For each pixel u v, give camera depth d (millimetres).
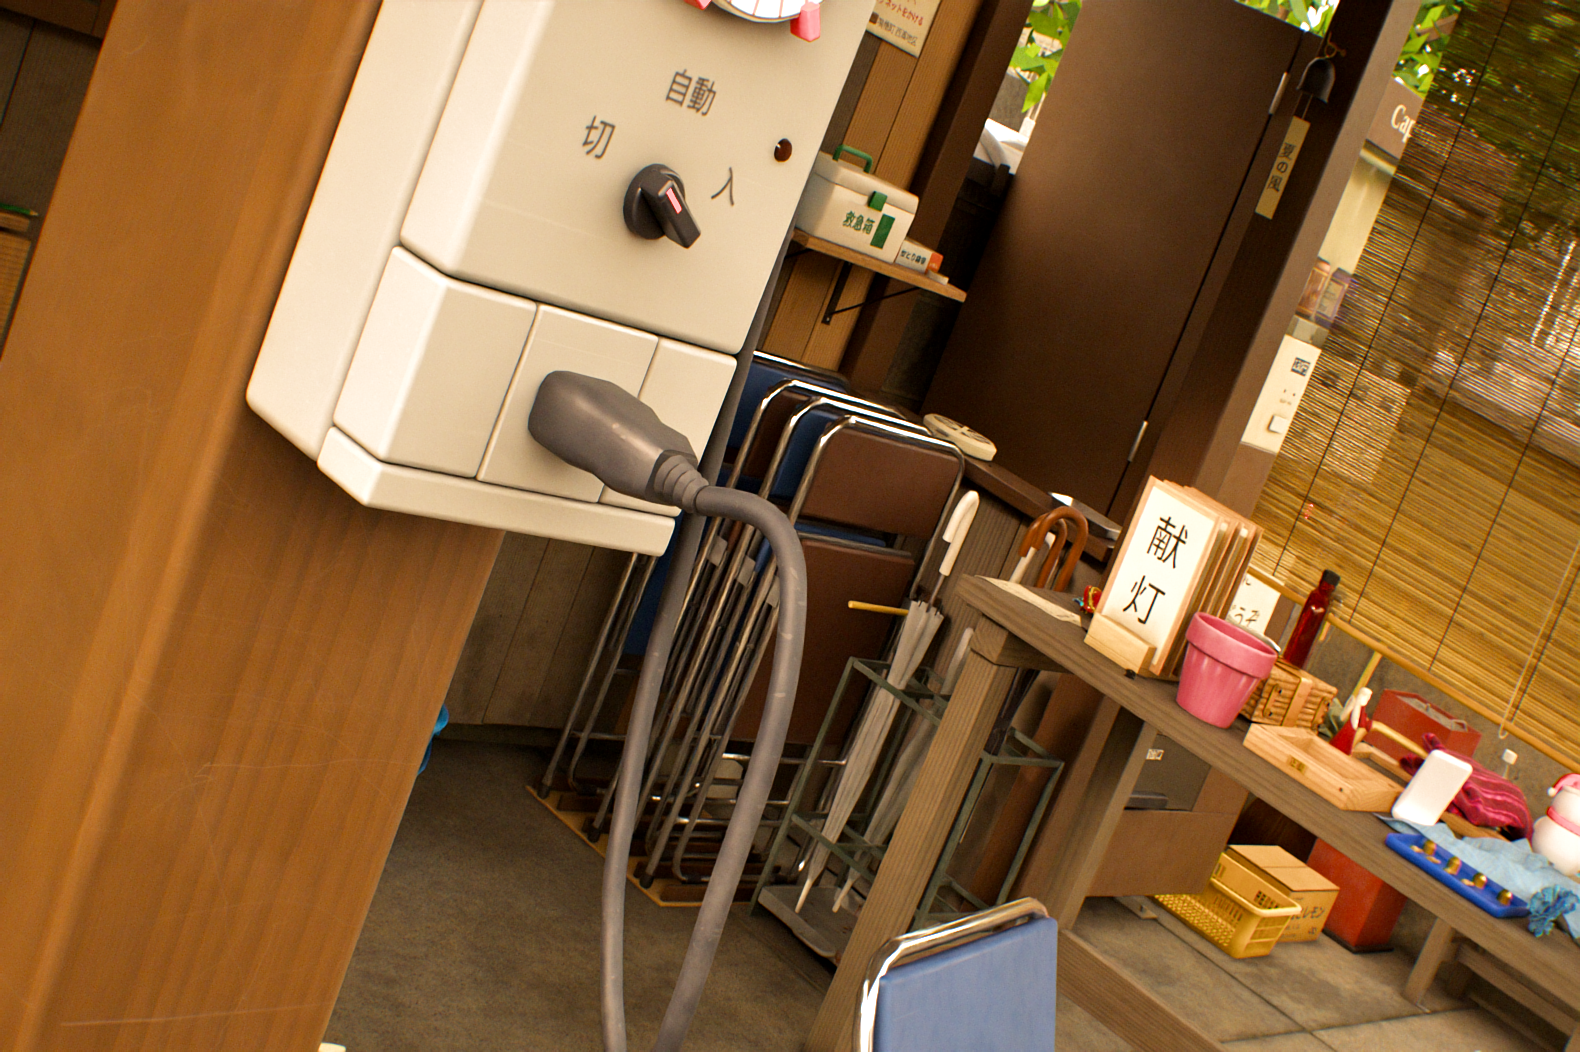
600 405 509
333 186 514
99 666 550
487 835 4102
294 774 589
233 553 546
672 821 4157
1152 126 4665
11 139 3148
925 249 4406
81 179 578
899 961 3834
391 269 498
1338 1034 5202
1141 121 4683
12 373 590
